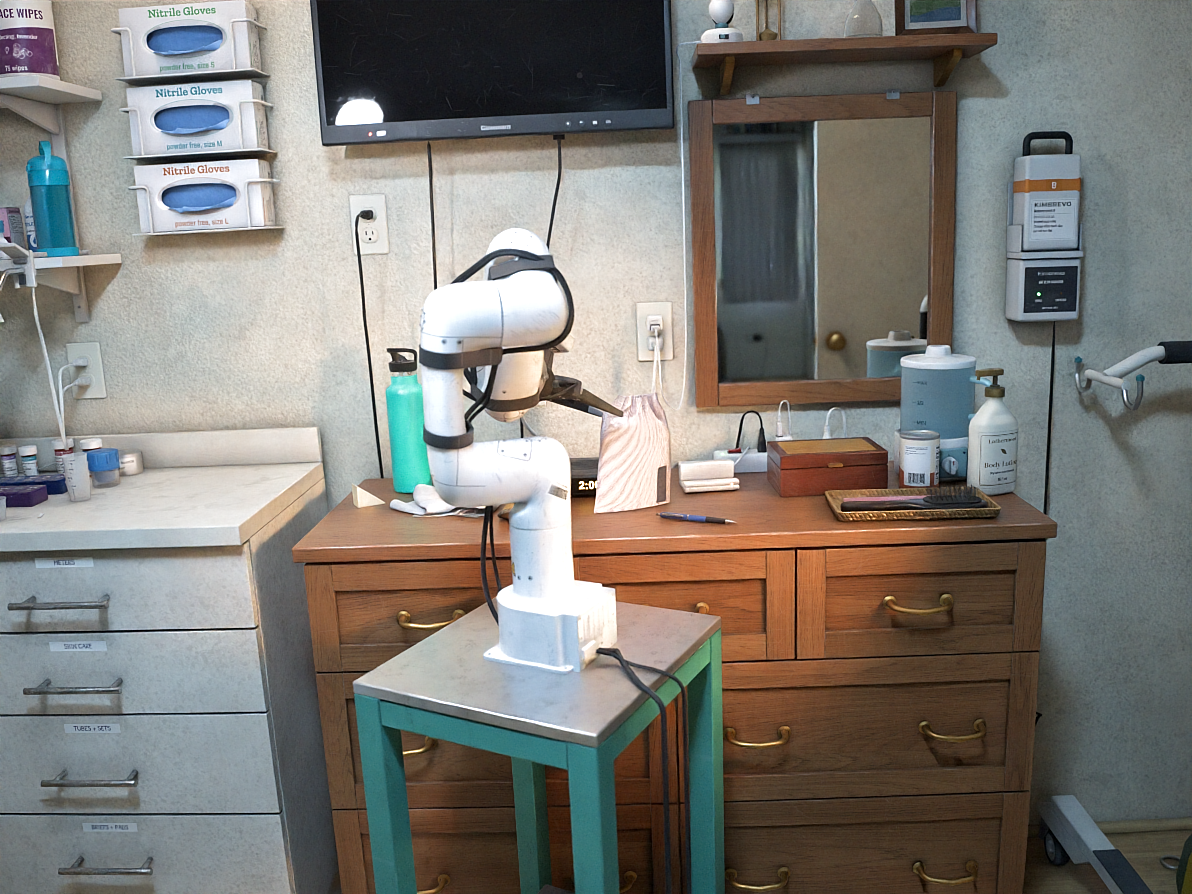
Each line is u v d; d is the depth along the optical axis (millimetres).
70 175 1952
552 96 1797
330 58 1793
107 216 1970
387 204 1952
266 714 1681
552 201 1942
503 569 1600
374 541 1613
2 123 1937
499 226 1955
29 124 1937
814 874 1707
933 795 1664
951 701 1635
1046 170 1831
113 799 1723
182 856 1743
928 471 1731
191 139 1860
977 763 1657
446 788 1683
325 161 1938
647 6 1760
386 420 2040
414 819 1697
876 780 1659
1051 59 1862
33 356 2032
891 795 1664
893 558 1579
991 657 1609
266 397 2037
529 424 2034
